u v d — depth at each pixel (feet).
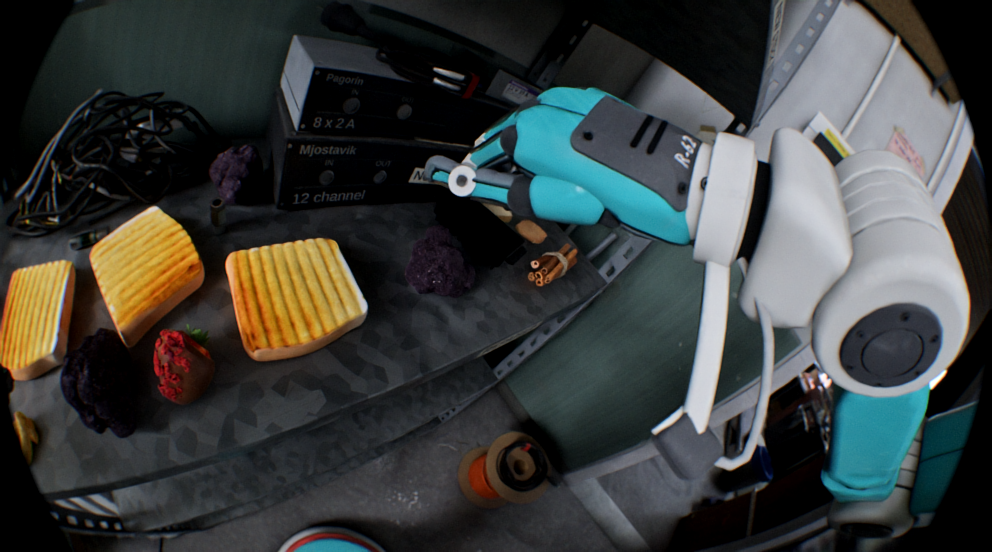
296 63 0.690
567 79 1.989
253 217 0.807
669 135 0.250
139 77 0.405
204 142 0.728
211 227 0.686
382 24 1.009
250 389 0.526
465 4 1.126
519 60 1.627
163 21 0.335
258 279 0.636
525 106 0.314
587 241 3.213
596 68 2.027
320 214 0.983
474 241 1.220
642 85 2.426
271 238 0.806
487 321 1.077
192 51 0.532
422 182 1.231
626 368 3.117
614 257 1.737
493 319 1.099
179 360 0.361
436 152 1.142
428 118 1.007
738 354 2.253
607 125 0.267
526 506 3.408
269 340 0.569
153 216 0.496
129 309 0.351
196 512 0.753
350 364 0.719
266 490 1.123
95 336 0.232
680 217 0.252
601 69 2.064
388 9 0.958
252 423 0.482
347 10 0.751
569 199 0.297
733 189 0.198
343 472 2.400
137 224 0.447
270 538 1.719
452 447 3.569
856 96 0.935
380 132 0.927
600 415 3.417
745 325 2.188
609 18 1.145
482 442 3.826
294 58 0.707
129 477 0.199
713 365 0.216
